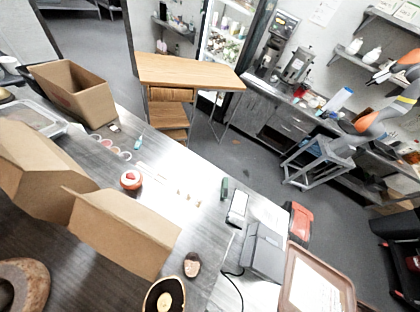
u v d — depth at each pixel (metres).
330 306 0.734
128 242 0.253
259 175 2.145
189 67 1.413
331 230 1.947
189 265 0.415
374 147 1.766
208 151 2.129
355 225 2.120
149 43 2.473
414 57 1.261
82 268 0.380
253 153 2.386
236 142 2.421
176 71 1.296
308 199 2.150
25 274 0.285
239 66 1.789
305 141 2.085
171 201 0.544
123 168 0.564
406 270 1.730
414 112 1.771
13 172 0.257
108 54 2.834
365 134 1.400
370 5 1.429
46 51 1.493
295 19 1.419
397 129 1.947
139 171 0.575
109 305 0.357
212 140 2.286
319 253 1.709
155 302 0.367
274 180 2.174
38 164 0.280
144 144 0.901
